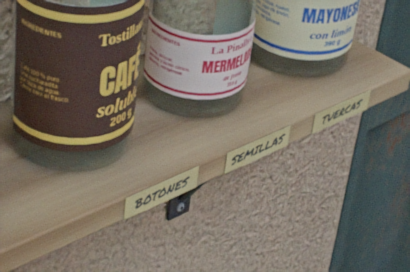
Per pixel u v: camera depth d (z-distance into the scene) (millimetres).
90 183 709
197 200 993
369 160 1448
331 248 1204
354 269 1545
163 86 773
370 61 879
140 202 714
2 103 774
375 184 1475
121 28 670
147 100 797
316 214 1149
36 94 688
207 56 754
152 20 762
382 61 881
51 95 684
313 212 1143
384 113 1380
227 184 1014
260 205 1068
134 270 977
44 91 684
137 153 742
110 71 682
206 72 761
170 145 754
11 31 755
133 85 708
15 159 722
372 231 1530
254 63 857
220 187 1009
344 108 831
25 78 688
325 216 1164
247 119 791
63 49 666
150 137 759
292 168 1077
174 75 765
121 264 960
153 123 774
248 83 832
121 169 725
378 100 861
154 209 956
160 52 764
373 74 863
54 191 699
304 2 809
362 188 1471
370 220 1511
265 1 824
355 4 829
